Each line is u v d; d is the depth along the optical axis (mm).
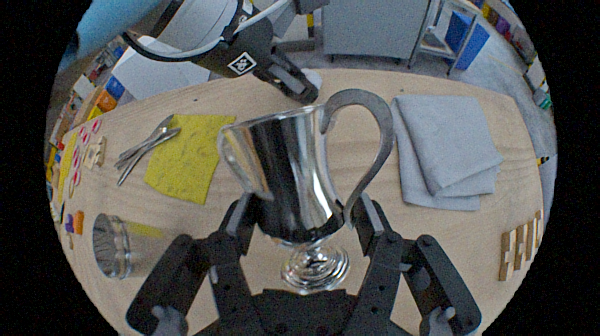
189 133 280
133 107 352
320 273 112
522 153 190
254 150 87
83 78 1625
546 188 174
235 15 106
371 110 80
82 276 141
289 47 1520
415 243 69
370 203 100
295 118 81
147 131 302
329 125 91
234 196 228
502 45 1752
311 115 85
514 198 163
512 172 183
